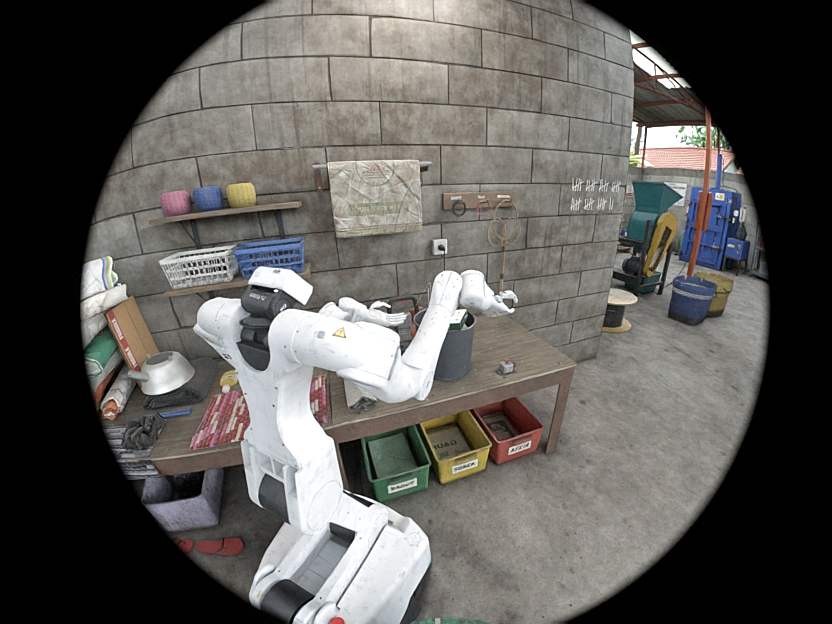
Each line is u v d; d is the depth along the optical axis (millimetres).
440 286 870
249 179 1368
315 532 668
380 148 1512
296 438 631
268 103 1281
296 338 520
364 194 1423
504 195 1801
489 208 1757
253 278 615
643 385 2239
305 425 664
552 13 1501
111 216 1192
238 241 1450
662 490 1389
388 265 1745
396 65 1389
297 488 608
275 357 549
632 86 1833
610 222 2175
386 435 1826
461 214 1716
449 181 1688
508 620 940
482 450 1546
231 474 1608
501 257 1914
